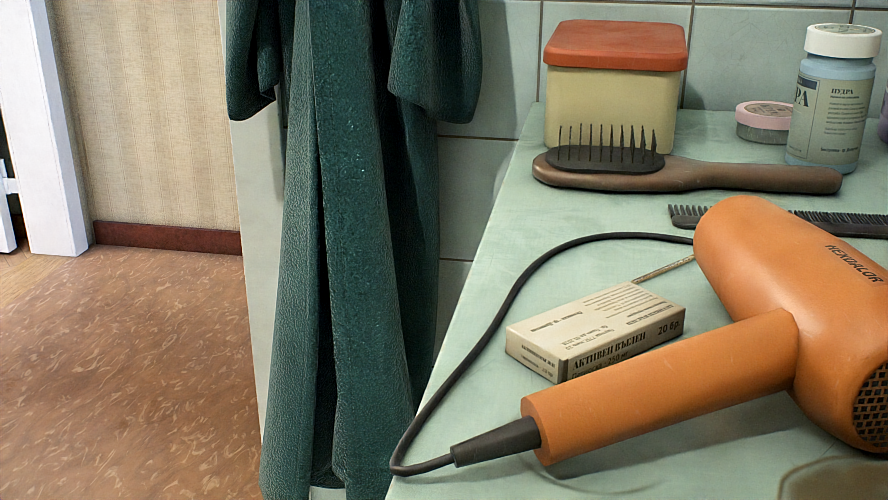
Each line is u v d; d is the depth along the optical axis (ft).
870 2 2.790
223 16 3.155
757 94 2.966
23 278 7.772
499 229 1.994
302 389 3.030
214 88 7.645
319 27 2.563
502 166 3.232
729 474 1.205
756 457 1.240
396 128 3.077
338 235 2.758
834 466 1.222
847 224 1.991
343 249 2.772
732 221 1.515
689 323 1.595
